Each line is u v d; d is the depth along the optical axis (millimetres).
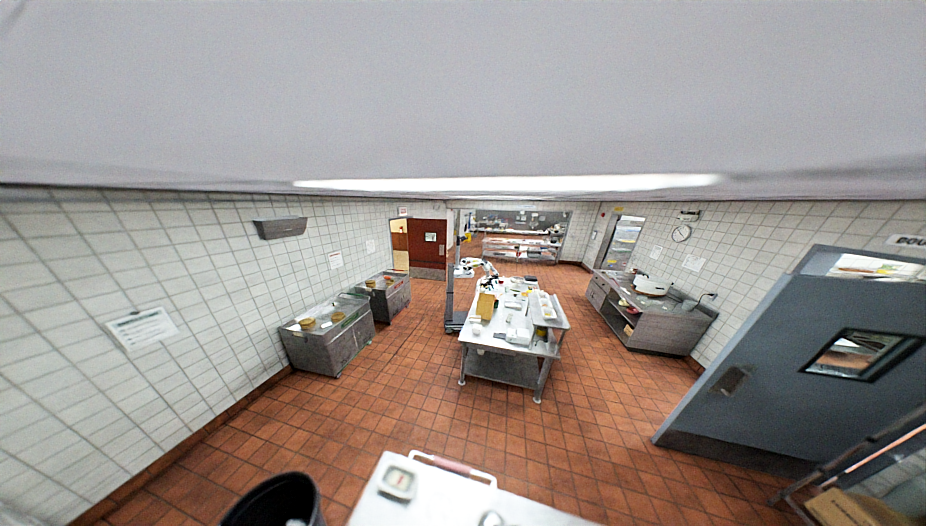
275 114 135
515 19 63
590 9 59
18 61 85
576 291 4922
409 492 961
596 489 1524
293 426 1920
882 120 133
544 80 94
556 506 1436
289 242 2280
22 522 984
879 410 1248
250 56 80
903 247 1370
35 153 269
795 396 1341
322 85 100
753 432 1516
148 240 1382
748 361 1330
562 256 7064
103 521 1344
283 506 1274
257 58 81
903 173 342
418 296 4559
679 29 65
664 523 1366
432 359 2753
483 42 72
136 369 1412
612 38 69
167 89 106
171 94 111
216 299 1759
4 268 994
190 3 59
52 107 129
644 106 118
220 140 198
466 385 2371
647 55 77
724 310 2388
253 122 150
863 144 185
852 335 3130
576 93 104
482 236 12507
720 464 1680
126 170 430
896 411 1227
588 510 1419
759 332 1248
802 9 58
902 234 1378
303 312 2572
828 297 1099
